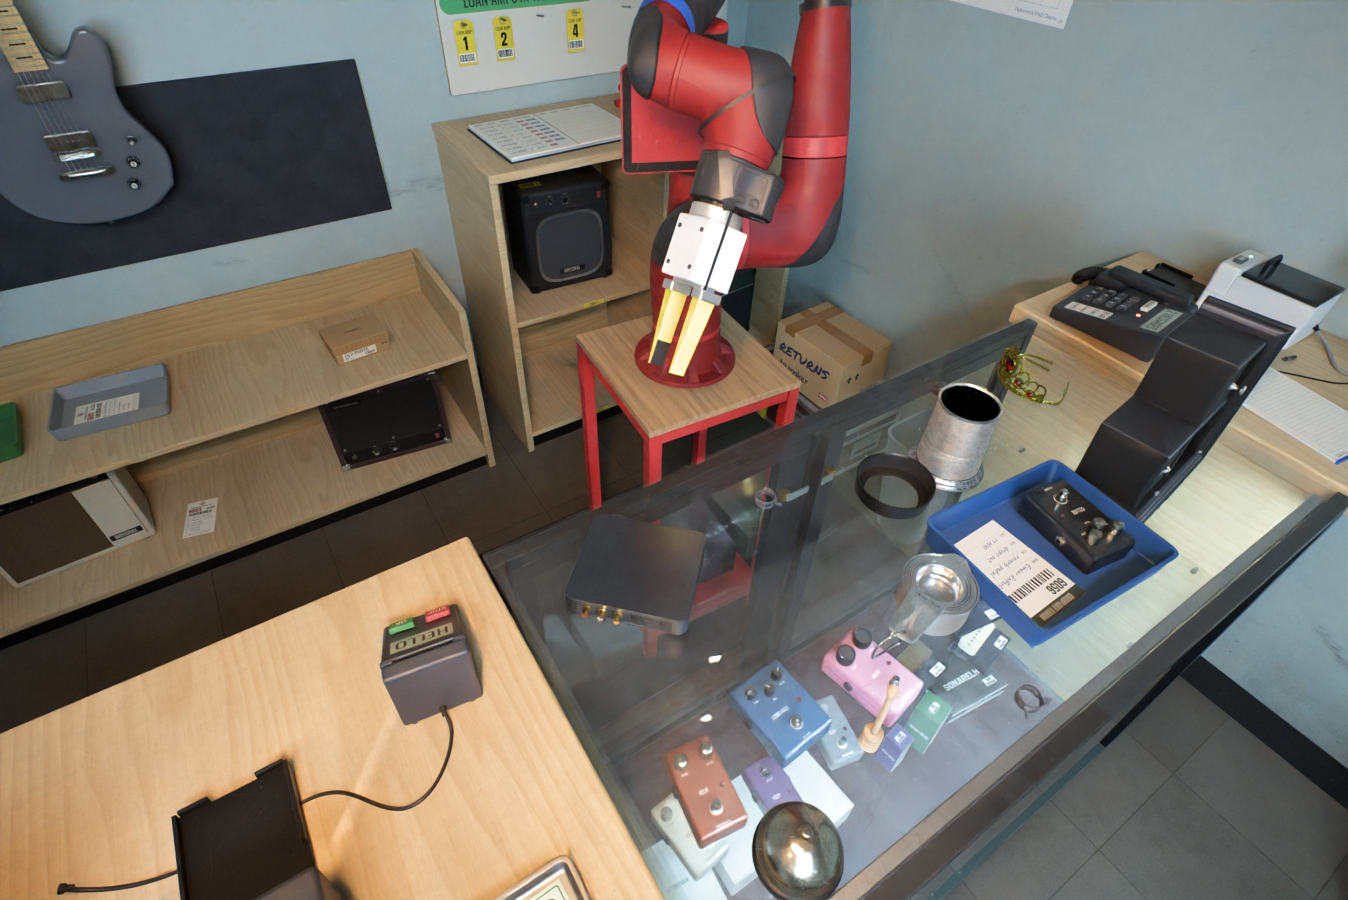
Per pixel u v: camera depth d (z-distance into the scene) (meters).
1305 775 1.664
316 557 2.048
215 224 1.848
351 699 0.742
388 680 0.659
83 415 1.778
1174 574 1.292
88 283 1.784
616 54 2.176
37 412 1.789
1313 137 1.262
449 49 1.912
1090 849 1.533
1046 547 0.919
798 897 0.601
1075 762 1.512
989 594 0.841
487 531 2.139
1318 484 1.053
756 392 1.376
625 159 1.130
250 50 1.690
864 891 0.636
